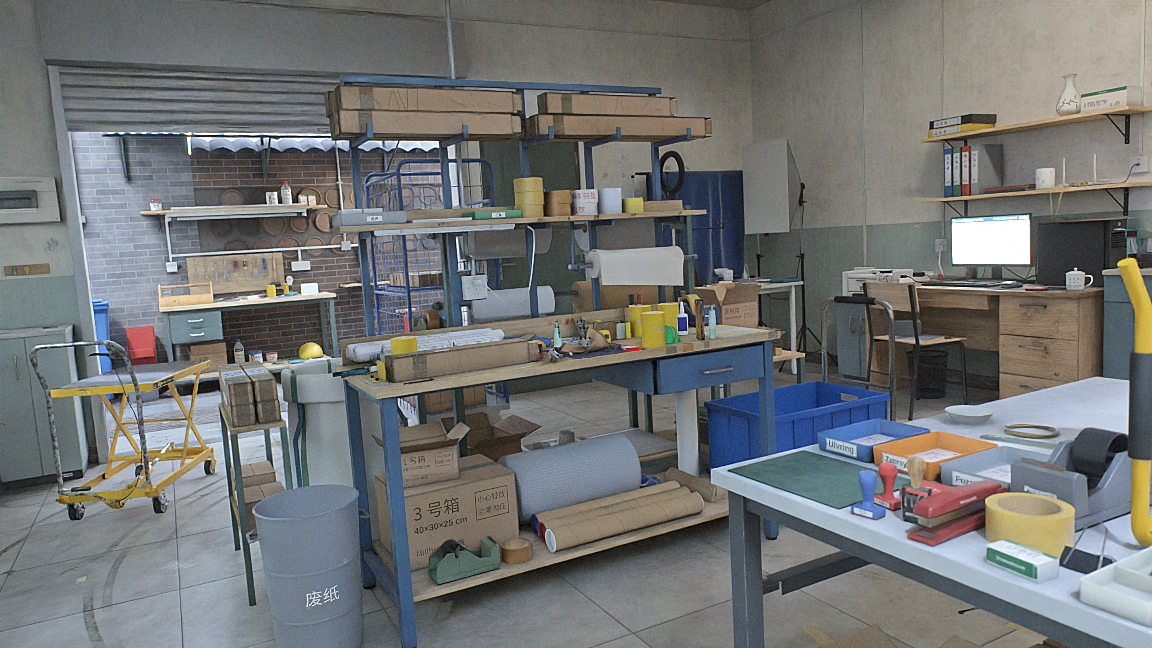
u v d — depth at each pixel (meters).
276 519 2.155
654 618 2.394
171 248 7.253
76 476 4.386
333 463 2.876
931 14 5.285
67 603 2.762
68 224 4.526
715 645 2.217
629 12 6.285
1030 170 4.802
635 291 3.385
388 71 5.176
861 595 2.460
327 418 2.869
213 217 7.164
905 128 5.560
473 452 3.084
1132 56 4.245
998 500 1.021
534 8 5.895
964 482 1.190
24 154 4.476
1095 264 4.166
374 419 2.949
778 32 6.557
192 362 4.251
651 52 6.409
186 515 3.640
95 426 4.660
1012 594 0.896
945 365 5.025
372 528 2.931
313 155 7.788
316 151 8.078
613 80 6.260
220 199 7.422
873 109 5.787
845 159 6.069
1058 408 1.658
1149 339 0.914
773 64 6.648
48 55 4.298
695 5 6.582
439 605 2.570
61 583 2.941
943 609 2.340
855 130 5.954
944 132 5.016
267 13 4.804
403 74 5.225
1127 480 1.058
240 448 4.861
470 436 3.391
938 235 5.416
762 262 7.030
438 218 2.769
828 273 6.347
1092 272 4.184
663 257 3.075
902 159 5.610
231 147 7.389
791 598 2.468
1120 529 1.021
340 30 5.014
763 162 6.027
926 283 4.875
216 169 7.385
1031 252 4.596
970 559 0.960
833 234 6.257
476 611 2.512
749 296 3.757
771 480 1.295
